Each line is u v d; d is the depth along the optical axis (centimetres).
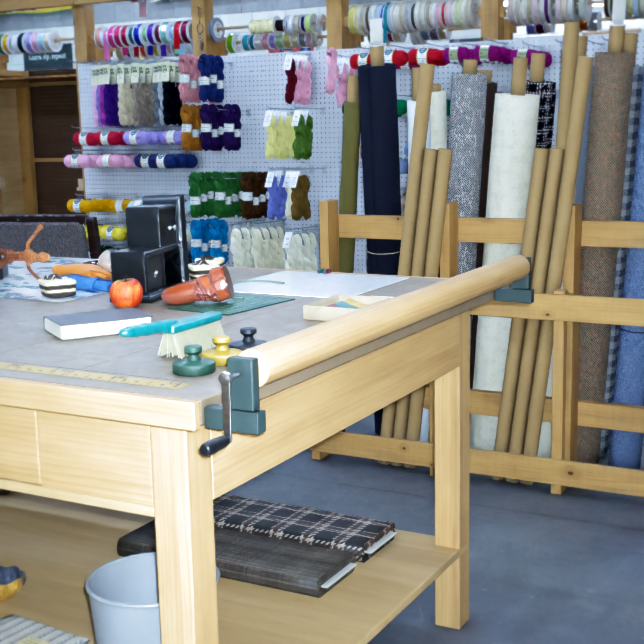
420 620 294.1
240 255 583.8
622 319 365.6
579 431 412.4
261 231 578.3
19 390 181.1
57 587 265.9
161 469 177.2
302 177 564.5
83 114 654.3
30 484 192.0
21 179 735.4
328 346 180.5
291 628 241.7
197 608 180.1
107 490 183.5
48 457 188.6
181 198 272.6
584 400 401.7
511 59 498.4
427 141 414.1
